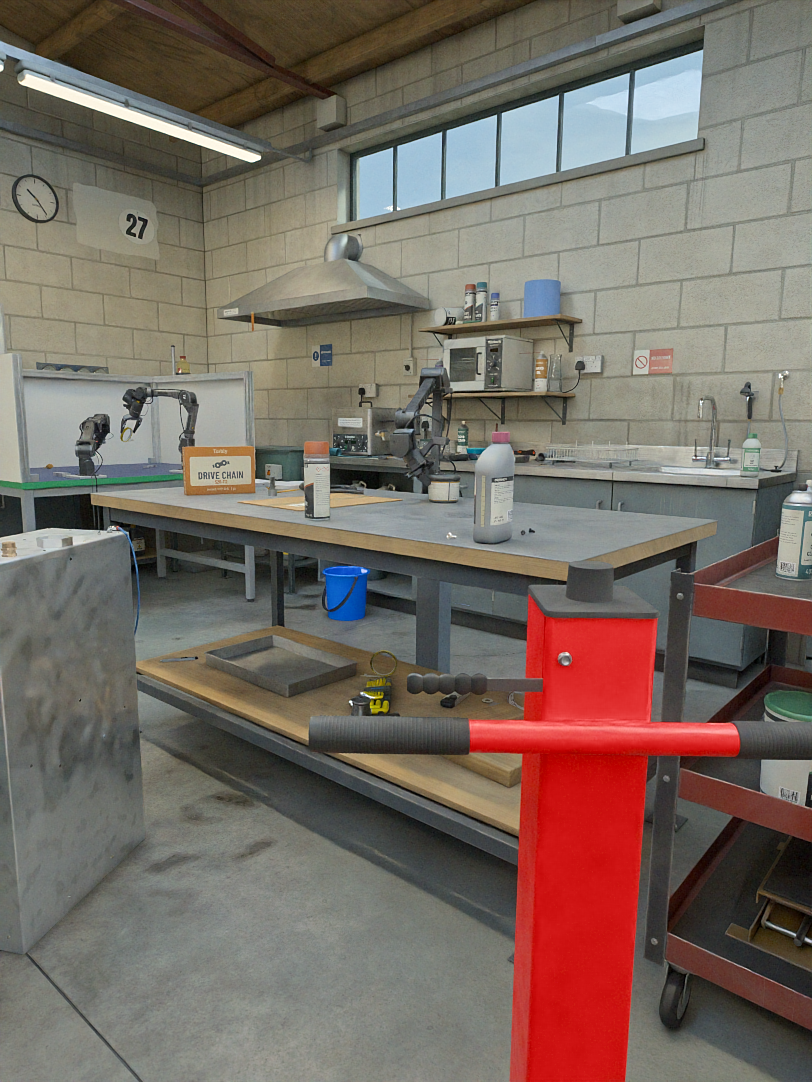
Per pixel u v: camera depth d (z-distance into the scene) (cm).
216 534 206.4
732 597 117.6
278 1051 129.3
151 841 193.4
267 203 540.2
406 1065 126.7
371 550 167.2
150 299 565.1
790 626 112.5
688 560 191.0
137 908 166.8
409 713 214.7
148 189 553.7
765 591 134.9
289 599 458.0
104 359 542.8
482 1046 130.7
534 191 398.7
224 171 559.6
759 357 335.3
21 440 333.9
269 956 152.2
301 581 510.0
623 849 42.8
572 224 386.8
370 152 485.6
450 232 437.6
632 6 343.9
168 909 166.6
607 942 43.9
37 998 140.7
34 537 171.1
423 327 459.1
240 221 562.0
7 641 143.4
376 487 496.1
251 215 552.9
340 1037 132.3
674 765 127.0
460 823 159.4
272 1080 123.6
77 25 444.2
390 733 40.2
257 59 433.3
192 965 149.5
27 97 483.2
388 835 197.2
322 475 181.5
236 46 421.6
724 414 348.2
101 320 537.8
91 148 513.1
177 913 165.3
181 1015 136.9
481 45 409.3
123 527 526.3
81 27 440.5
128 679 184.0
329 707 218.7
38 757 153.5
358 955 152.7
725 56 329.7
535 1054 45.2
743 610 116.8
